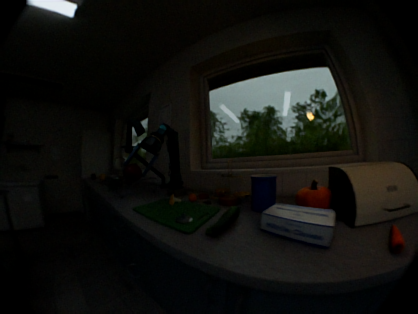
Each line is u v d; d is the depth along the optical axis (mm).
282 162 788
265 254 219
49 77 771
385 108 226
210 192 916
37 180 1020
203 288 264
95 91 1604
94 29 560
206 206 587
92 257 826
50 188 1330
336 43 384
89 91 1539
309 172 563
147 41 962
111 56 1016
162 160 1228
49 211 1209
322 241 174
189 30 903
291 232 248
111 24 599
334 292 65
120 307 387
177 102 1156
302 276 123
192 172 1008
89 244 1029
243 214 480
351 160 494
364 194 178
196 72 1183
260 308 164
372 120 313
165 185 808
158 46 1071
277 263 180
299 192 429
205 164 1139
